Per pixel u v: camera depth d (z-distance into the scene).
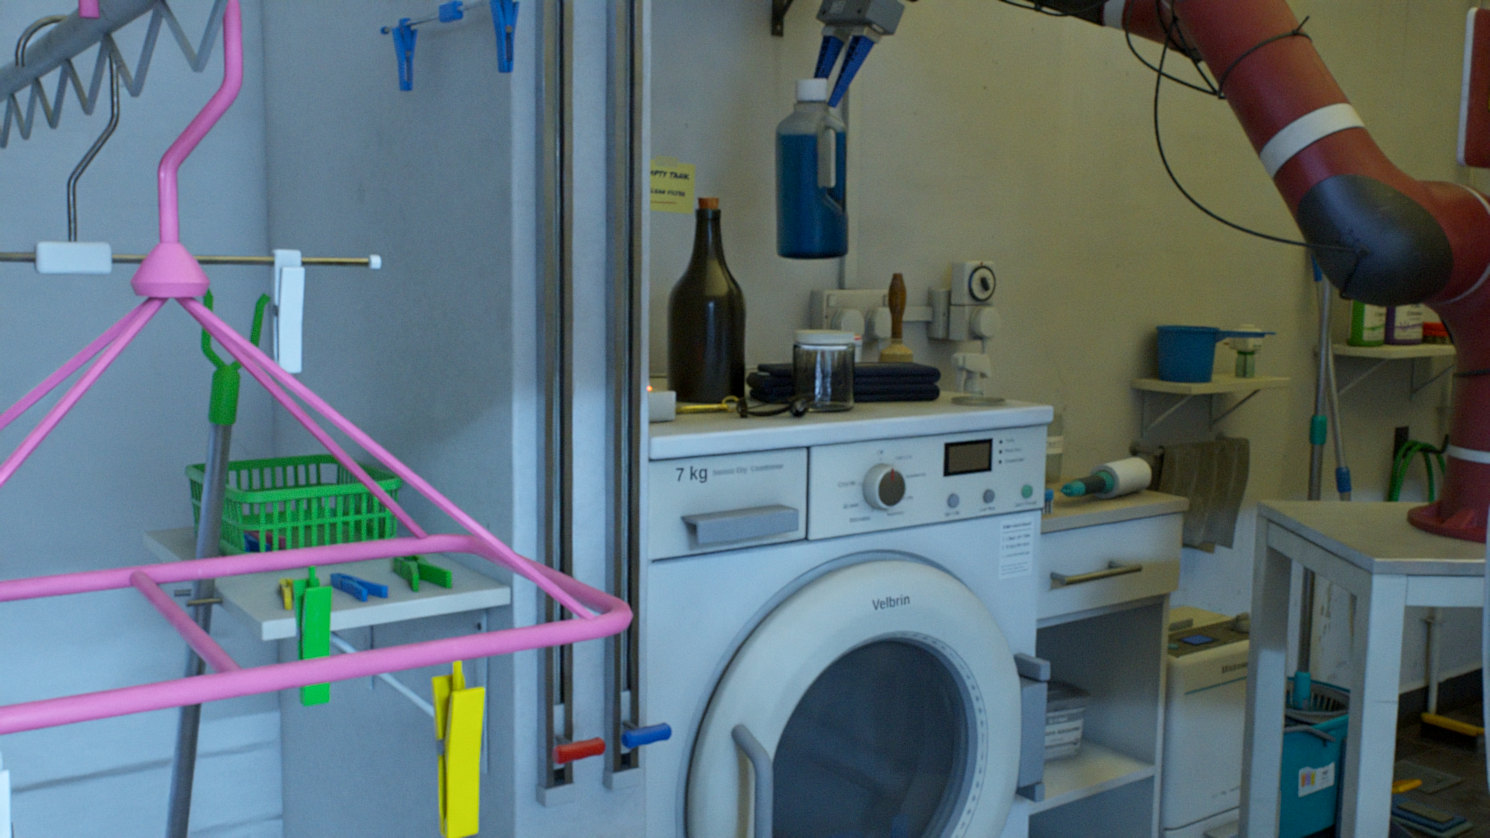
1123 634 2.287
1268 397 3.043
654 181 2.087
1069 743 2.265
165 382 1.715
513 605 1.242
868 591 1.561
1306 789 2.753
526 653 1.251
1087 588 2.079
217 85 1.714
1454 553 1.431
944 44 2.393
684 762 1.504
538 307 1.215
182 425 1.732
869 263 2.347
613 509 1.269
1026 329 2.583
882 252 2.361
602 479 1.277
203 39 0.445
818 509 1.561
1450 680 3.616
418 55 1.344
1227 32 1.536
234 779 1.816
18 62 0.656
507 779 1.272
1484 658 0.389
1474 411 1.523
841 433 1.554
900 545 1.644
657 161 2.086
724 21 2.130
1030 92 2.525
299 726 1.772
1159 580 2.176
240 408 1.771
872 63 2.306
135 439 1.702
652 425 1.503
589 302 1.250
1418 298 1.462
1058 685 2.321
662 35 2.070
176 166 0.505
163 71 1.677
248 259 0.730
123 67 0.559
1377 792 1.429
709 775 1.473
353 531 1.328
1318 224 1.463
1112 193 2.681
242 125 1.736
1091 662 2.346
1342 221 1.440
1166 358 2.719
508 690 1.260
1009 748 1.718
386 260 1.441
